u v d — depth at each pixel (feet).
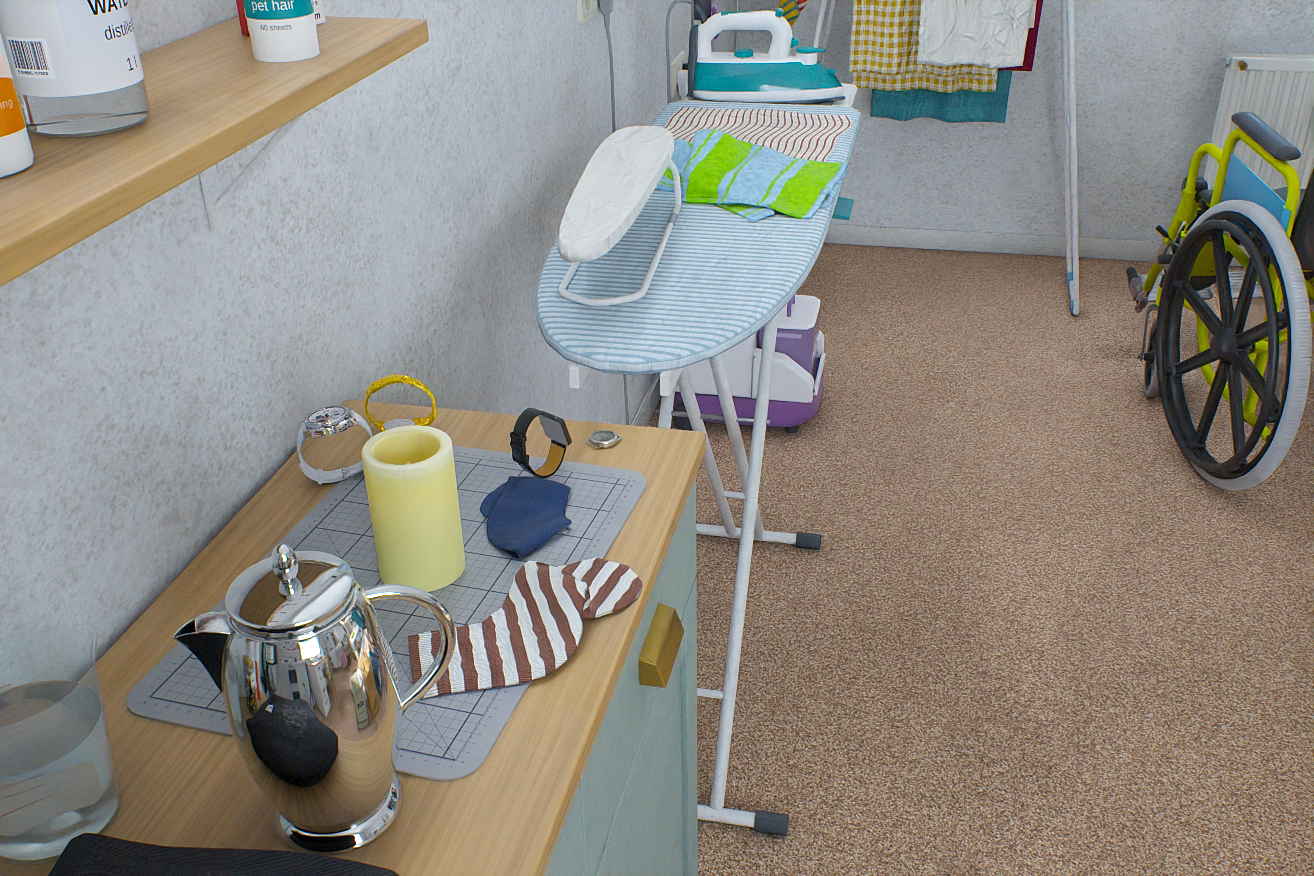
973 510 8.941
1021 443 9.756
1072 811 6.466
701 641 7.720
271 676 2.525
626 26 8.469
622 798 3.776
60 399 3.246
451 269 5.786
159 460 3.691
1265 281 8.052
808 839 6.335
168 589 3.691
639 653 3.820
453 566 3.653
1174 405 9.629
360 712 2.622
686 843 5.166
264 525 3.980
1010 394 10.468
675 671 4.484
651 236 5.624
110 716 3.218
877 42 11.177
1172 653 7.538
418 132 5.285
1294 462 9.427
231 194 3.788
